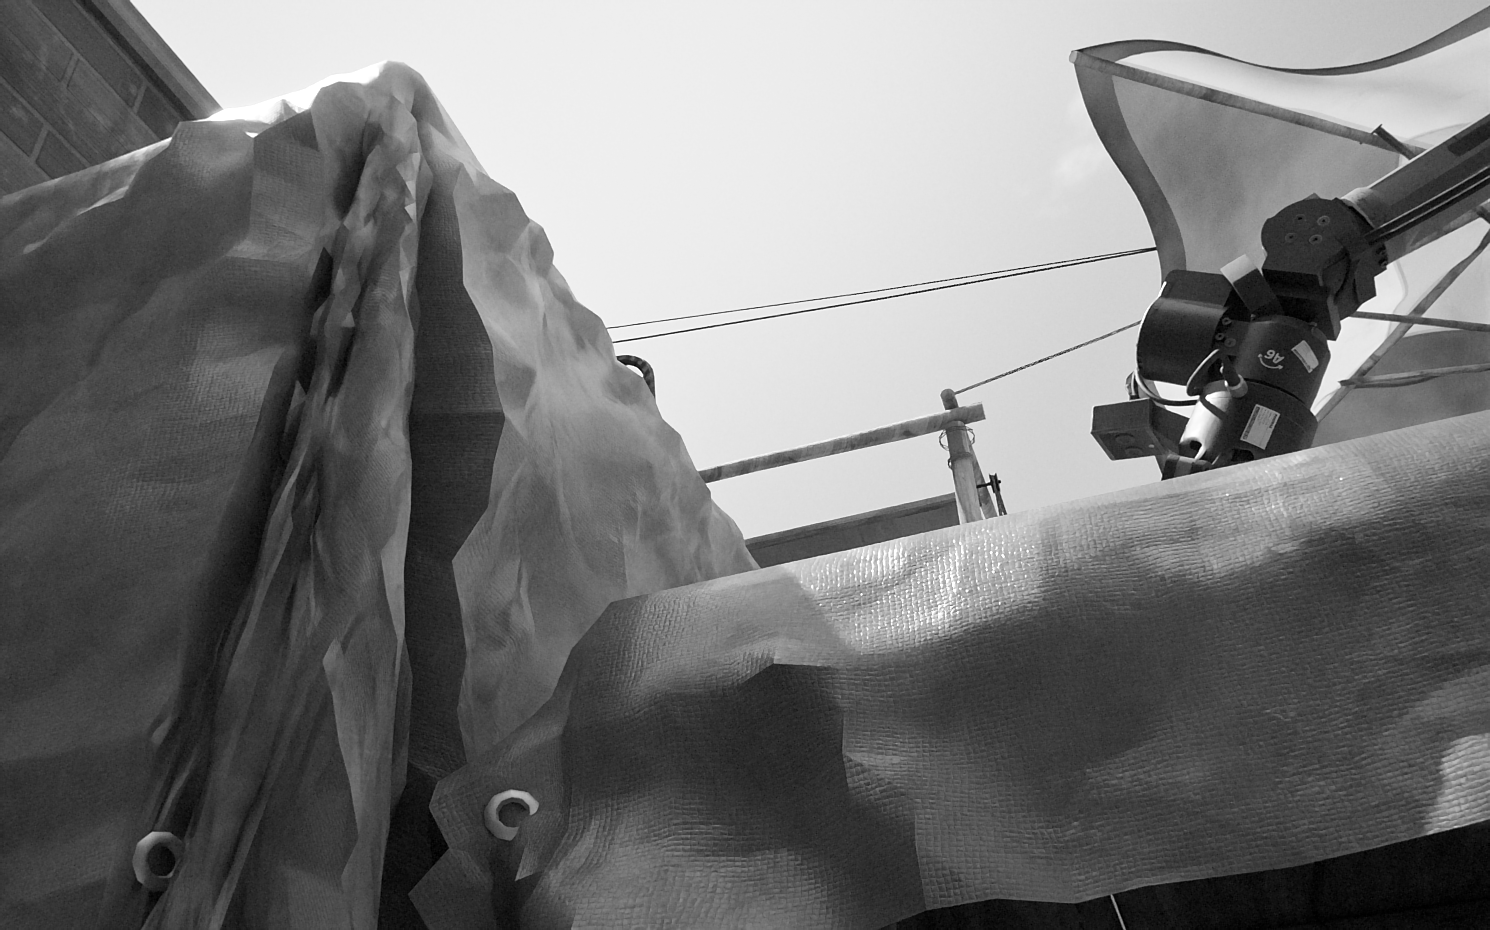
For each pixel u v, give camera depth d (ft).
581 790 1.599
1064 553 1.595
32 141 5.549
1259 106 5.999
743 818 1.533
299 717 1.461
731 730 1.582
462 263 2.267
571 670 1.771
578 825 1.567
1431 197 2.701
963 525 1.746
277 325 2.063
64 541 1.833
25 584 1.808
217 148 2.434
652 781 1.559
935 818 1.385
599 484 2.653
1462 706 1.313
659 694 1.600
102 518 1.847
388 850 1.646
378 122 2.421
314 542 1.737
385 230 2.158
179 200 2.347
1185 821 1.341
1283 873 2.877
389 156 2.341
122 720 1.618
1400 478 1.508
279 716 1.537
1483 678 1.316
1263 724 1.383
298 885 1.308
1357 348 7.697
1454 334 7.805
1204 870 1.302
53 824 1.575
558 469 2.374
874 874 1.401
